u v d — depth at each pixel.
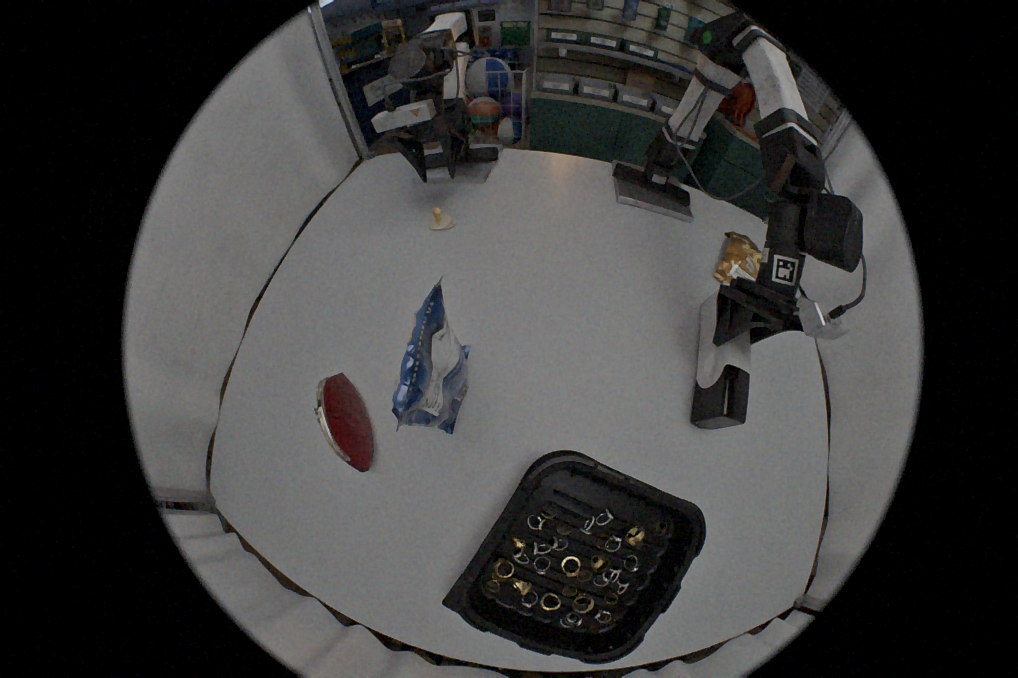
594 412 0.318
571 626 0.192
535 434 0.307
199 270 0.221
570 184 0.502
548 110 0.945
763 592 0.174
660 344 0.355
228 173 0.207
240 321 0.349
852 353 0.254
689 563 0.195
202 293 0.237
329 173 0.492
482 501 0.274
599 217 0.458
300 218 0.467
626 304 0.380
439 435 0.304
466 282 0.392
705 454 0.290
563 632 0.190
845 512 0.161
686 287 0.398
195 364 0.234
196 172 0.131
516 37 3.193
